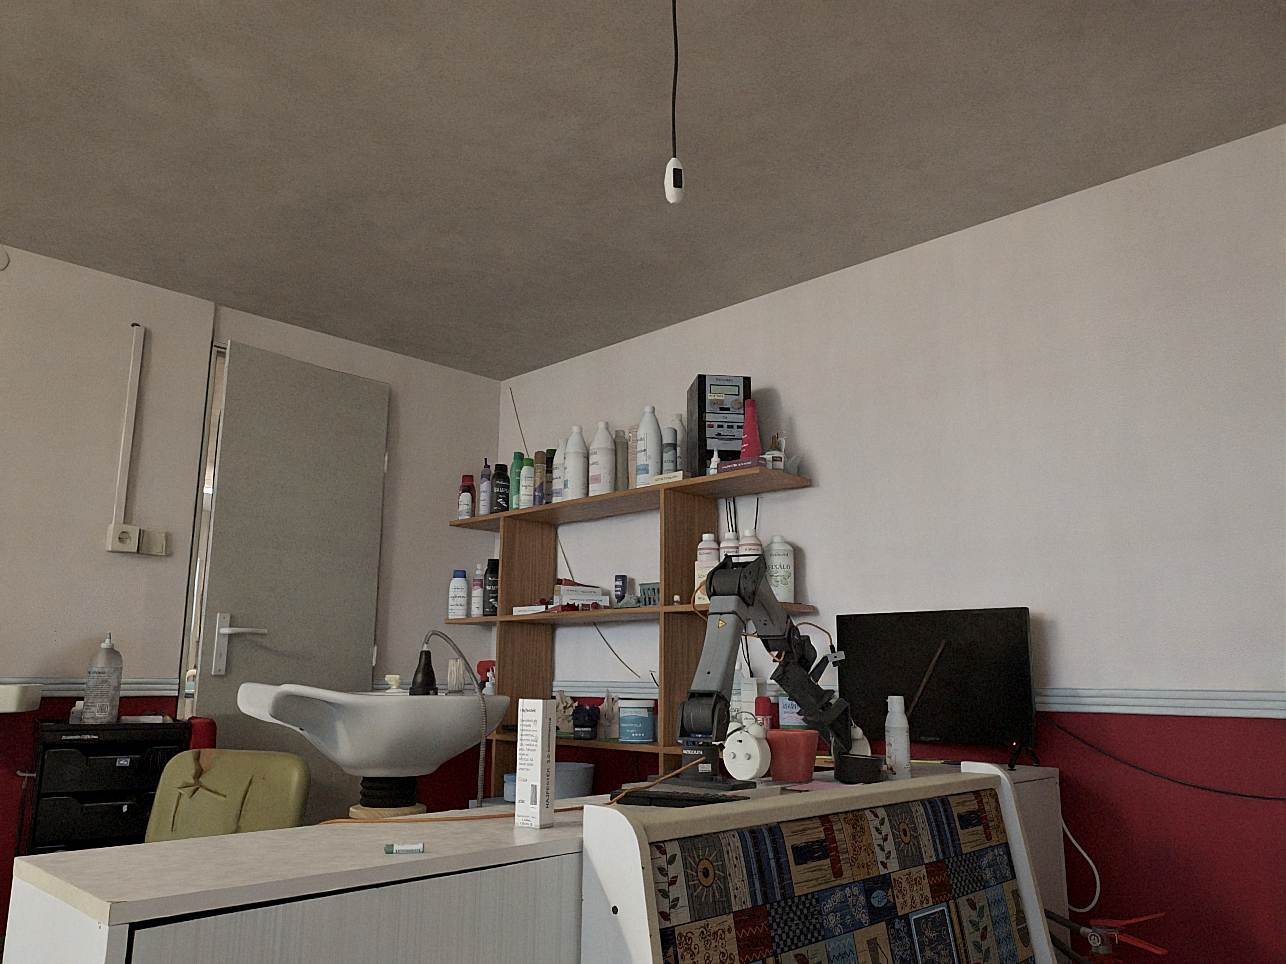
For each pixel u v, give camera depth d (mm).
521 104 2133
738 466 2800
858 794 1542
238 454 3178
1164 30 1871
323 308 3335
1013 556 2472
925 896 1591
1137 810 2189
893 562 2709
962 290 2680
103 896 884
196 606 7051
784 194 2519
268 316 3414
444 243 2824
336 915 1001
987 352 2602
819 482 2922
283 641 3234
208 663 3018
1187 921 2090
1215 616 2136
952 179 2435
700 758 1657
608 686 3412
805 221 2666
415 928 1062
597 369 3712
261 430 3255
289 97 2115
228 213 2652
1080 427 2401
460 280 3087
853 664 2620
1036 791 2188
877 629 2584
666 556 2967
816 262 2928
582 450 3360
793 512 2973
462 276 3056
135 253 2911
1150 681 2208
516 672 3500
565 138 2266
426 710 2438
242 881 953
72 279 2981
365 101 2127
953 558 2586
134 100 2132
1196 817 2106
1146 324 2326
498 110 2156
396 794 2561
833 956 1384
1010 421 2529
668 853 1231
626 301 3247
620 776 3322
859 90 2071
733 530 3109
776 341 3116
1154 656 2210
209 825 2130
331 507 3443
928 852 1638
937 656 2359
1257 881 2013
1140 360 2324
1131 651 2245
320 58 1980
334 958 993
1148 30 1871
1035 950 1798
